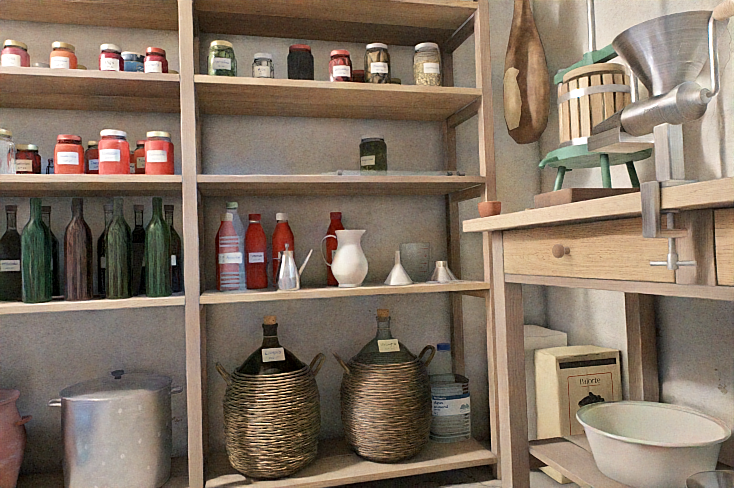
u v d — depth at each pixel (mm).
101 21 1799
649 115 879
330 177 1647
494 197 1781
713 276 845
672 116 842
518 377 1499
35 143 1776
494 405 1754
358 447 1735
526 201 2210
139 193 1762
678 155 863
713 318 1441
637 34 839
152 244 1852
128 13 1748
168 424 1634
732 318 1386
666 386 1604
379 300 2041
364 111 1943
